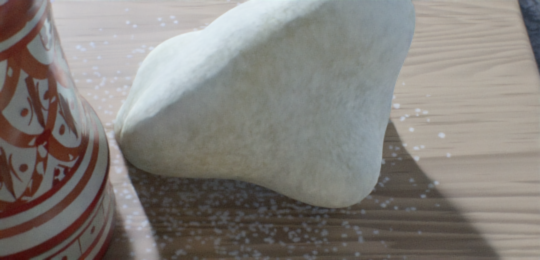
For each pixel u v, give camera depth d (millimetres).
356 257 406
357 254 407
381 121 412
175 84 381
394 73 411
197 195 418
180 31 467
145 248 403
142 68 427
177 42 423
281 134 388
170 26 468
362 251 408
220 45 384
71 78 359
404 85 456
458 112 449
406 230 414
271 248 406
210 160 385
